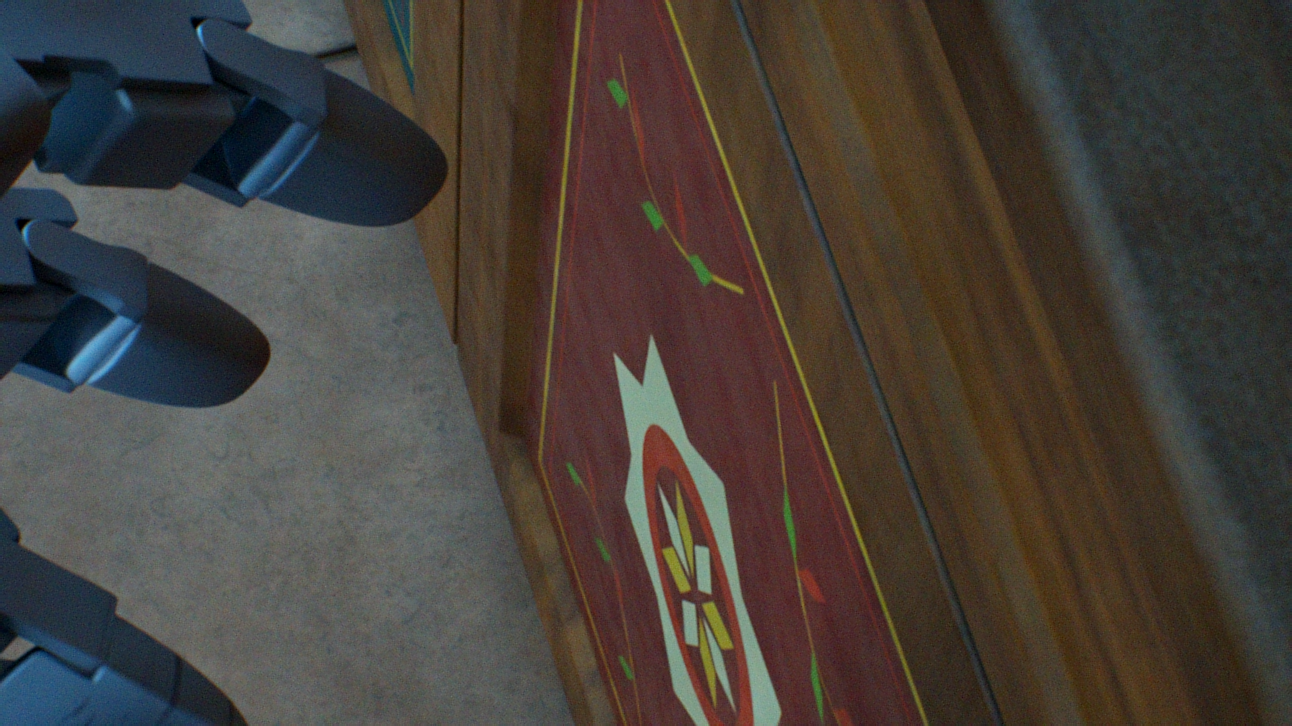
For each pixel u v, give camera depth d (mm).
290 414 1319
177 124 555
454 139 1079
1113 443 404
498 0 916
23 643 1279
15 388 1316
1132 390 393
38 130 527
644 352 880
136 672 512
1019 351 532
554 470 1109
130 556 1294
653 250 828
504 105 956
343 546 1300
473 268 1120
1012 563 562
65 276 599
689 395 833
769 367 730
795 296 655
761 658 834
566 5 854
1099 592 525
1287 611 379
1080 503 522
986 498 567
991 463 566
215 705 521
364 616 1290
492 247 1060
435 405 1324
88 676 509
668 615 958
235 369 624
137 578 1291
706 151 734
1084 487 518
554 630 1169
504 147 978
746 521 804
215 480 1307
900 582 634
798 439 721
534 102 927
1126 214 396
